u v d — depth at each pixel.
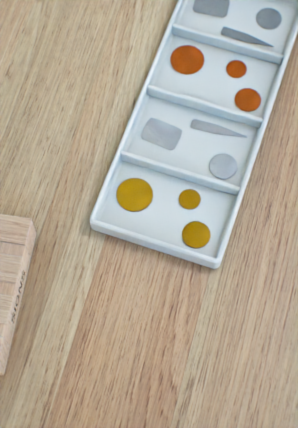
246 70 0.583
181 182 0.550
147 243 0.527
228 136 0.564
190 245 0.531
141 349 0.509
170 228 0.537
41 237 0.539
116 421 0.492
